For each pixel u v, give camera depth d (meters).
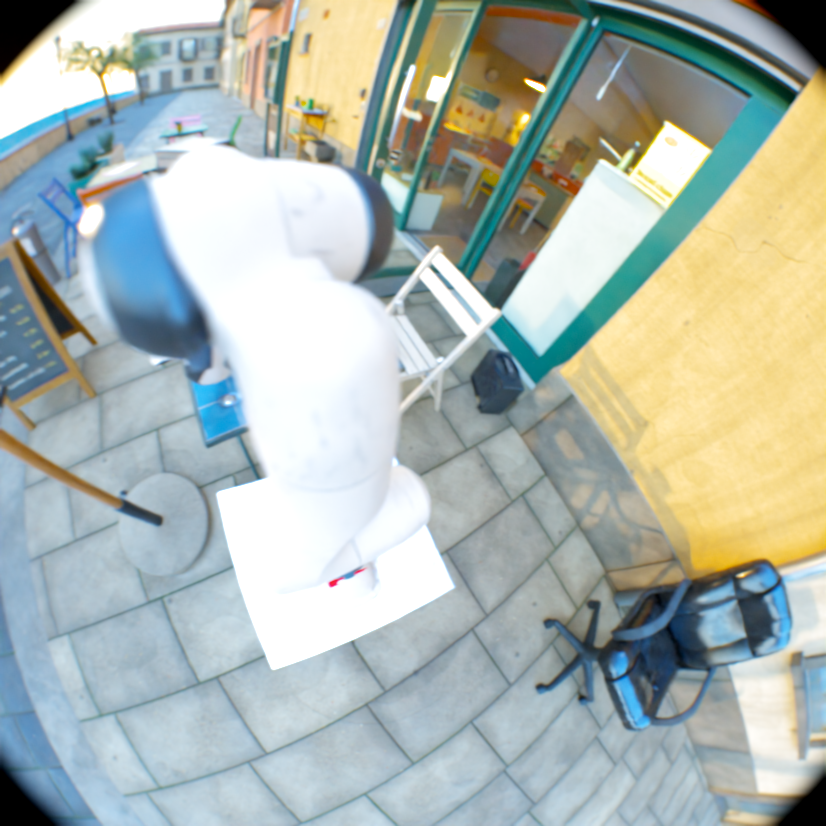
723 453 0.843
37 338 0.672
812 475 0.499
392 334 0.153
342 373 0.130
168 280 0.094
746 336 0.655
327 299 0.130
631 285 1.295
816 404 0.462
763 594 0.540
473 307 1.077
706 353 0.815
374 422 0.160
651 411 1.100
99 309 0.091
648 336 1.007
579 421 1.433
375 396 0.151
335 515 0.206
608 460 1.345
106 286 0.080
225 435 0.608
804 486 0.532
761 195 0.402
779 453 0.623
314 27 2.100
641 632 0.759
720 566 0.897
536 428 1.705
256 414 0.143
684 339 0.877
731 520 0.841
